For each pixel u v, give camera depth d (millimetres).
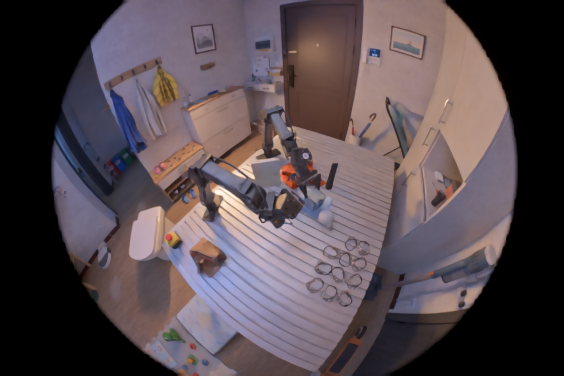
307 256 611
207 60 1545
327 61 1548
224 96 1761
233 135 2194
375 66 1269
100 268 712
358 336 571
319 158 1090
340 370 359
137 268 939
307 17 1238
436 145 652
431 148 695
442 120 556
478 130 238
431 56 781
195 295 841
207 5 1023
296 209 424
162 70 1087
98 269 683
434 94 682
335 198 834
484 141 204
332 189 882
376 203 783
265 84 2033
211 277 529
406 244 675
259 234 701
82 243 612
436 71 843
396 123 1143
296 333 357
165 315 664
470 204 304
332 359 480
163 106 1350
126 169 2218
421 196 640
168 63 1142
